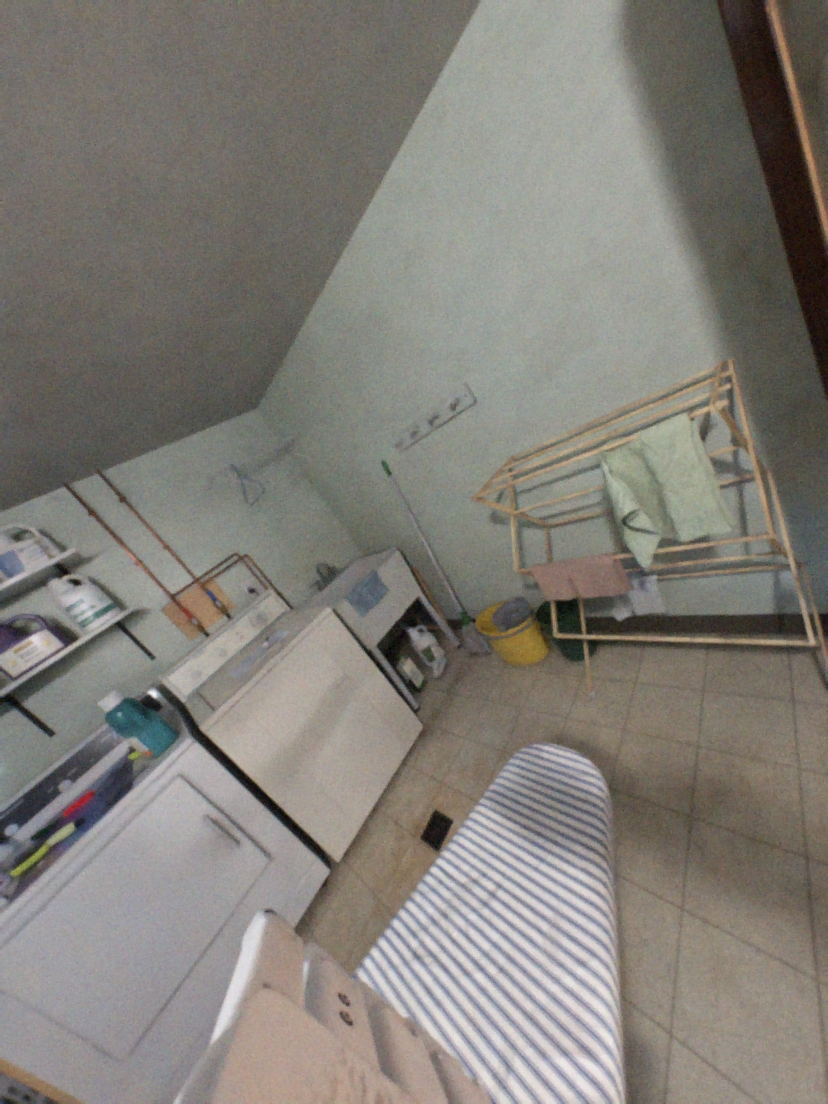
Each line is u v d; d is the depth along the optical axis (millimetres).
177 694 1749
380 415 1861
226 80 708
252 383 2079
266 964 79
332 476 2448
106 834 1139
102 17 547
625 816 1132
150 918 1146
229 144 817
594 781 428
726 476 1144
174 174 803
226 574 2197
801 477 1042
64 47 550
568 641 1704
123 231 847
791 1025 711
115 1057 1054
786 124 733
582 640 1701
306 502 2613
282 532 2461
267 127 835
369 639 1988
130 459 1998
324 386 1981
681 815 1059
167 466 2110
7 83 548
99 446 1665
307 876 1469
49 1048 1003
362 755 1696
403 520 2268
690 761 1156
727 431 1078
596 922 330
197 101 710
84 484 1864
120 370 1278
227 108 752
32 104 582
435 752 1786
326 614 1711
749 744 1108
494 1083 289
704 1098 700
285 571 2425
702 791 1077
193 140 766
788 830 919
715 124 790
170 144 747
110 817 1143
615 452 938
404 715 1878
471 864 429
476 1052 307
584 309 1108
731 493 1163
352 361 1762
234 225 1021
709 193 847
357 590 1961
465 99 996
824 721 1055
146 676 1875
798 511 1091
